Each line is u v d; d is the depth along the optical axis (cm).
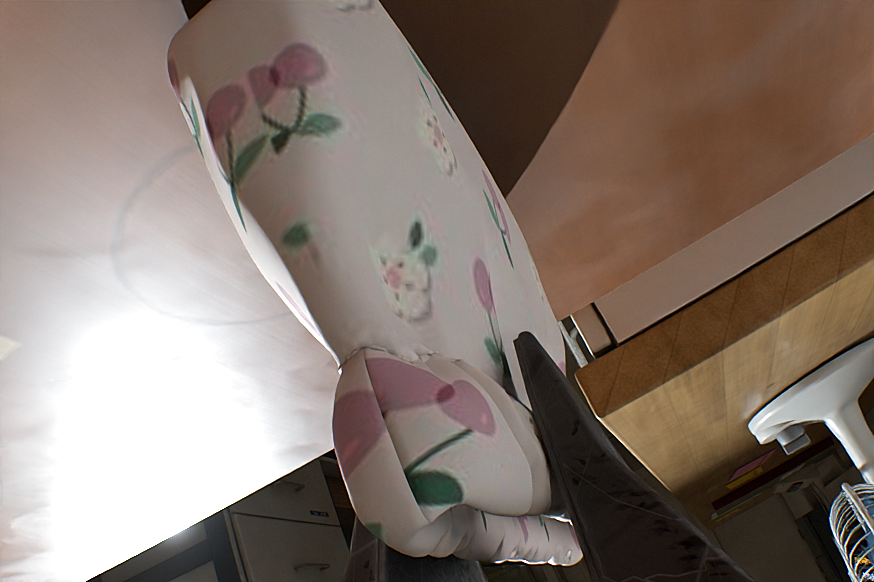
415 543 7.2
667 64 18.4
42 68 11.7
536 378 9.9
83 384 20.4
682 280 46.9
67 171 13.9
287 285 8.8
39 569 32.0
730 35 18.3
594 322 48.8
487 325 10.6
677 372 44.9
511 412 8.5
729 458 92.3
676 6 16.6
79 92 12.5
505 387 11.1
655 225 26.0
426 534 7.4
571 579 421.7
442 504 6.8
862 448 65.9
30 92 12.0
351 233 8.4
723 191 25.9
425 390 7.3
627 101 19.2
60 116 12.7
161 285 18.2
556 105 18.2
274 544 190.8
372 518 6.9
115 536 31.8
